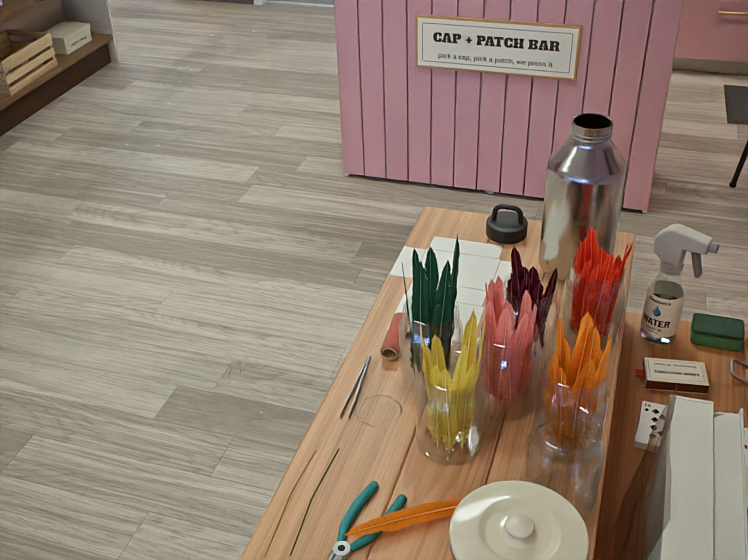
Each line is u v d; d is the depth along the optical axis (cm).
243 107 428.5
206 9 557.3
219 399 255.6
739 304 285.0
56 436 245.2
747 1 414.6
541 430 105.7
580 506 96.0
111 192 361.5
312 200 350.5
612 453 123.7
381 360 117.4
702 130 391.1
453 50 318.1
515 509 80.9
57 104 439.1
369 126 347.9
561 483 98.8
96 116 425.4
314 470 101.6
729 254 309.1
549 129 324.9
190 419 249.1
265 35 513.4
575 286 115.4
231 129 408.1
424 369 96.9
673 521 89.6
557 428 100.5
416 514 94.1
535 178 338.1
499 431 105.9
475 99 327.2
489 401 110.2
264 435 242.9
